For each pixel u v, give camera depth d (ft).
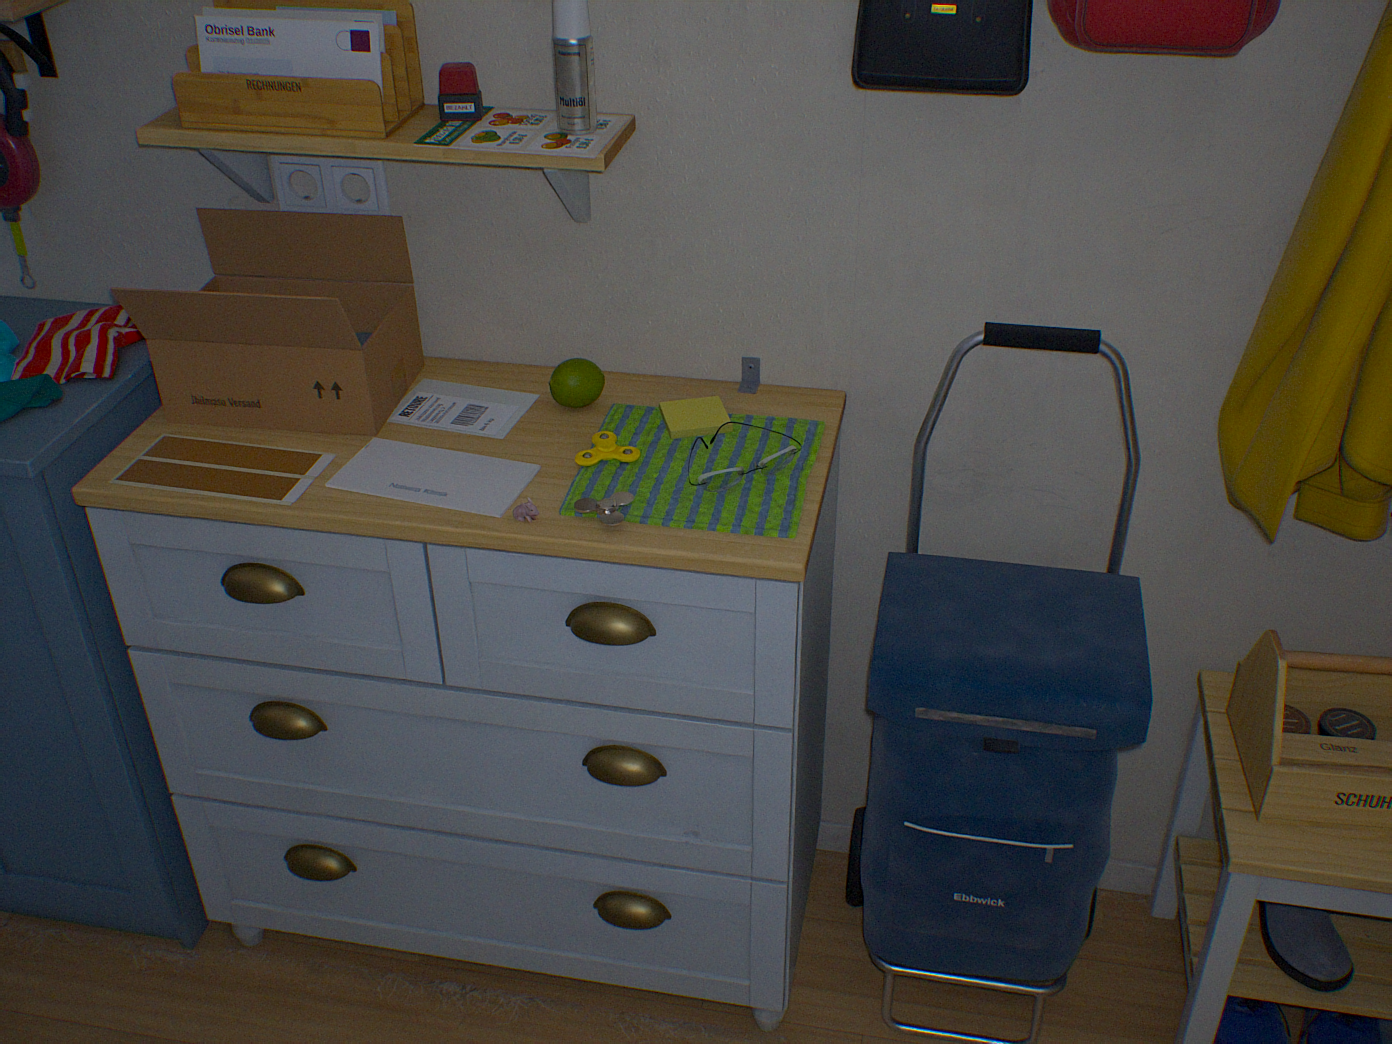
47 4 5.112
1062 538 5.997
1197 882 6.250
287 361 5.396
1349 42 4.726
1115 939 6.744
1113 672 5.120
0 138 5.759
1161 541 5.908
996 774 5.404
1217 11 4.250
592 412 5.671
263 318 5.207
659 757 5.422
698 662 5.123
